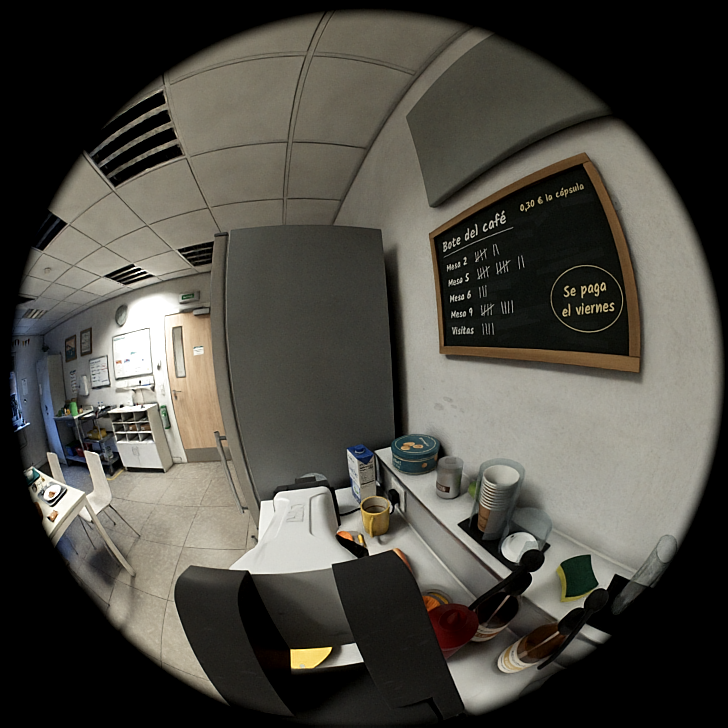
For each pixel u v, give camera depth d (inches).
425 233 24.93
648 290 4.48
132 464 68.94
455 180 16.06
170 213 36.89
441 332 24.21
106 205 15.24
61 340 43.12
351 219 51.58
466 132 11.90
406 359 34.24
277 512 5.97
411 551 18.27
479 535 13.41
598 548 6.13
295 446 29.47
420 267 27.42
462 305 20.88
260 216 57.23
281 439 28.74
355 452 27.36
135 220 29.75
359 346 31.26
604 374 8.65
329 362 30.08
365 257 30.26
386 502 22.70
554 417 12.68
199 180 30.68
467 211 16.74
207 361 95.52
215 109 12.28
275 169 36.96
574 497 9.97
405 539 20.16
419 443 26.71
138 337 77.90
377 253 30.79
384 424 33.70
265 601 2.12
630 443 6.31
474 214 16.35
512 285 14.79
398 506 25.35
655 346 4.66
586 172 5.04
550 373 12.97
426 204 23.27
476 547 12.42
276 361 27.72
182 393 91.46
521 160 9.68
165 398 87.65
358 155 36.59
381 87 16.03
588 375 9.88
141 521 40.40
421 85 13.49
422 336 29.38
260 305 26.28
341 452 31.82
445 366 25.47
